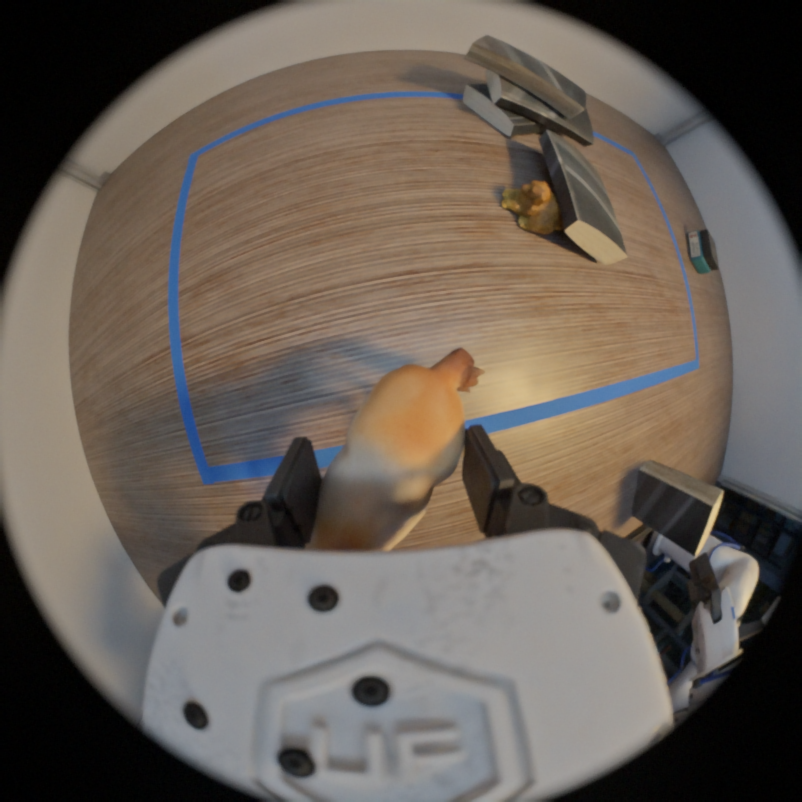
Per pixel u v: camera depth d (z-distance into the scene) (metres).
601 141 0.218
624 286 0.268
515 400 0.278
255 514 0.070
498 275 0.256
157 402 0.241
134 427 0.241
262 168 0.206
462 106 0.205
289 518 0.081
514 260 0.254
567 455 0.296
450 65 0.174
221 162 0.192
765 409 0.200
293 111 0.185
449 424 0.106
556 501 0.306
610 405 0.292
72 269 0.150
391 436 0.098
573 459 0.298
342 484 0.100
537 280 0.259
